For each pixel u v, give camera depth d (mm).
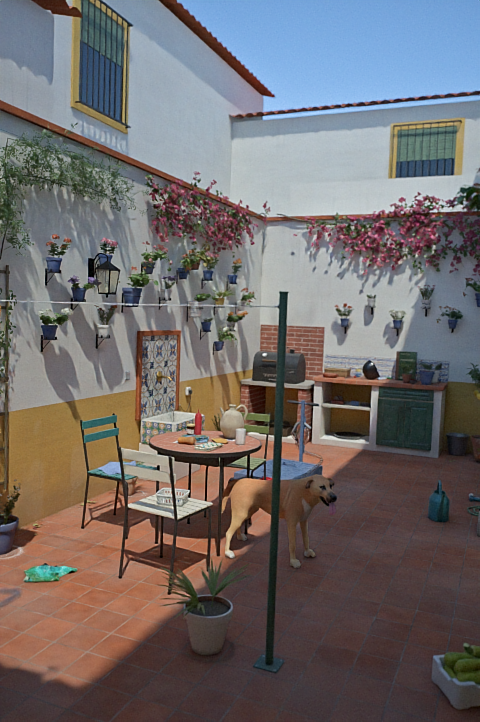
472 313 7876
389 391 7782
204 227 7030
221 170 11890
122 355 5820
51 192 4792
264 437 8363
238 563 4176
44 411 4872
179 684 2786
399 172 11028
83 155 5118
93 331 5389
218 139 11690
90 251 5282
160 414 6476
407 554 4438
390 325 8284
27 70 5981
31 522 4809
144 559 4187
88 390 5374
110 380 5666
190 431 4753
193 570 4036
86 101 7917
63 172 4684
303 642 3186
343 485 6221
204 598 3201
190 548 4412
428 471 6921
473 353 7896
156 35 9506
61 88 7618
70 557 4174
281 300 2836
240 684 2803
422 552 4486
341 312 8533
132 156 9117
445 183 9613
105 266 5172
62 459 5108
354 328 8474
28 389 4692
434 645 3198
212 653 3034
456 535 4868
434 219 7994
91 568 4009
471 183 9467
